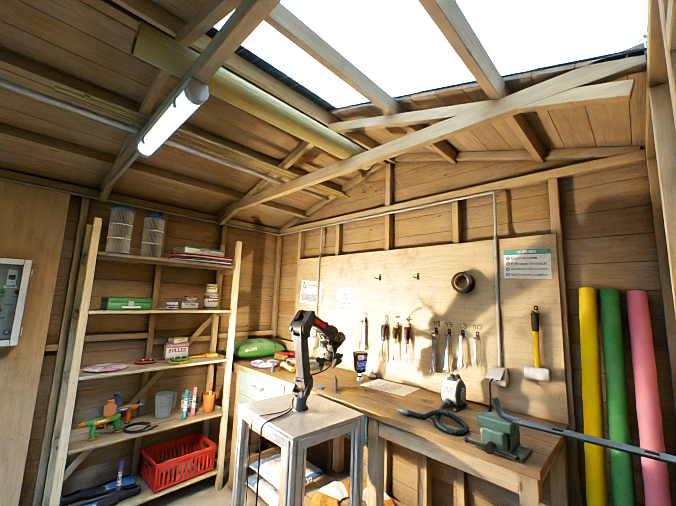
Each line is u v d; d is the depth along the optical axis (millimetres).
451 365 1743
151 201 2353
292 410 1381
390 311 2072
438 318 1832
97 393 2048
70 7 1136
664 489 1035
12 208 1787
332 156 2209
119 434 1863
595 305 1346
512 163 1717
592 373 1267
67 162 1842
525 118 1312
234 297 2388
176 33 1199
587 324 1330
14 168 1817
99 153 1796
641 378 1162
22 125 1560
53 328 1920
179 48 1006
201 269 2598
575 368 1415
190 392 2370
